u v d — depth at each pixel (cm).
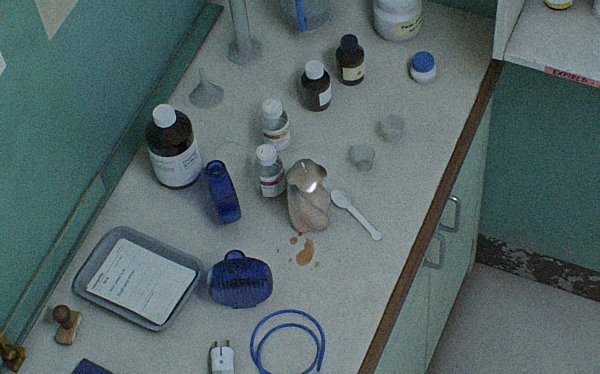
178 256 192.3
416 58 208.7
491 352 278.4
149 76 212.7
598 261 269.7
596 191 248.5
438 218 197.4
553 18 194.9
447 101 208.0
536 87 229.4
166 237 196.3
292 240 194.2
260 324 185.5
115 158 204.9
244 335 185.2
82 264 194.6
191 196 200.6
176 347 184.8
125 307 189.2
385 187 198.8
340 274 190.1
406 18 211.6
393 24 212.3
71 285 192.5
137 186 202.5
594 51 190.4
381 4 211.1
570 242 268.2
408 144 203.4
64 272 193.4
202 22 221.2
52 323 188.7
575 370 274.2
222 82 214.0
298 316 186.4
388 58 214.4
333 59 215.2
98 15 187.4
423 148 202.7
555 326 280.9
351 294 187.9
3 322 180.5
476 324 282.8
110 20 191.8
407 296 210.9
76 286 189.7
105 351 185.3
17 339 186.4
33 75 167.0
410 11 211.8
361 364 181.4
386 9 211.0
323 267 191.0
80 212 192.8
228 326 186.3
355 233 194.2
